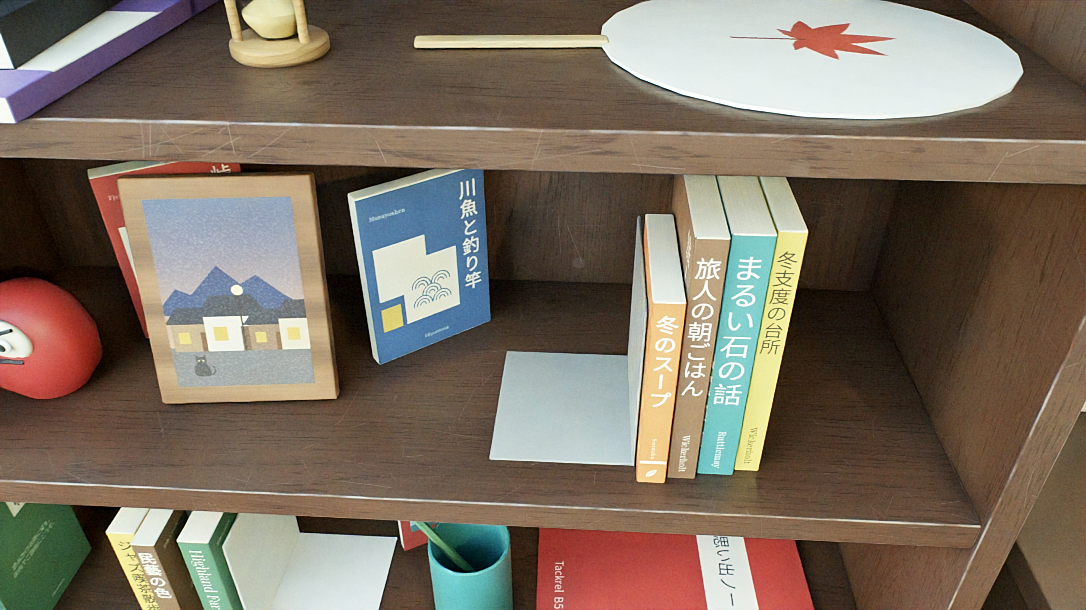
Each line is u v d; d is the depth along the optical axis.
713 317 0.466
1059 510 0.700
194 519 0.633
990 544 0.515
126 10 0.494
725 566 0.766
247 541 0.677
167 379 0.594
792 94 0.405
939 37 0.485
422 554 0.784
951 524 0.512
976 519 0.515
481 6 0.553
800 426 0.585
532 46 0.474
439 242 0.620
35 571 0.709
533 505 0.526
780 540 0.791
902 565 0.635
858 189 0.675
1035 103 0.402
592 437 0.574
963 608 0.553
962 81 0.421
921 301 0.616
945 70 0.435
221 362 0.590
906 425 0.586
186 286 0.568
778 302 0.470
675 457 0.532
